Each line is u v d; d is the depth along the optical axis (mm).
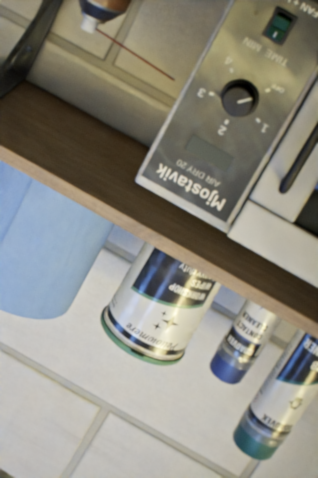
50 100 1791
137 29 1746
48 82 1813
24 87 1790
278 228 1443
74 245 1681
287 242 1446
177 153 1445
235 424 1927
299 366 1696
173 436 1966
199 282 1676
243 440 1766
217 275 1587
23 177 1641
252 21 1364
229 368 1756
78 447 2027
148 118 1789
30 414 2026
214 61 1393
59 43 1790
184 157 1444
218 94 1405
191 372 1916
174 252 1592
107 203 1598
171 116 1432
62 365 1977
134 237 1863
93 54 1780
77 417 2003
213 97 1408
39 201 1642
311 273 1452
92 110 1809
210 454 1958
